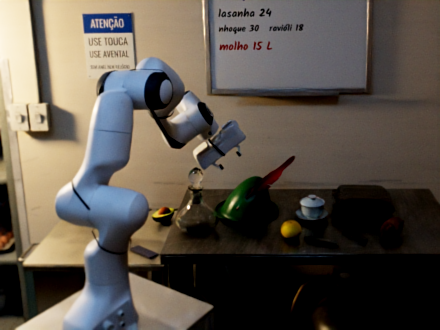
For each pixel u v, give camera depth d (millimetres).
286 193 2312
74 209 1380
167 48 2340
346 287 2551
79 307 1405
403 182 2437
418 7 2268
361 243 1880
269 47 2314
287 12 2279
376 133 2392
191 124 1838
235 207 2076
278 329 2611
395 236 1925
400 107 2363
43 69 2378
